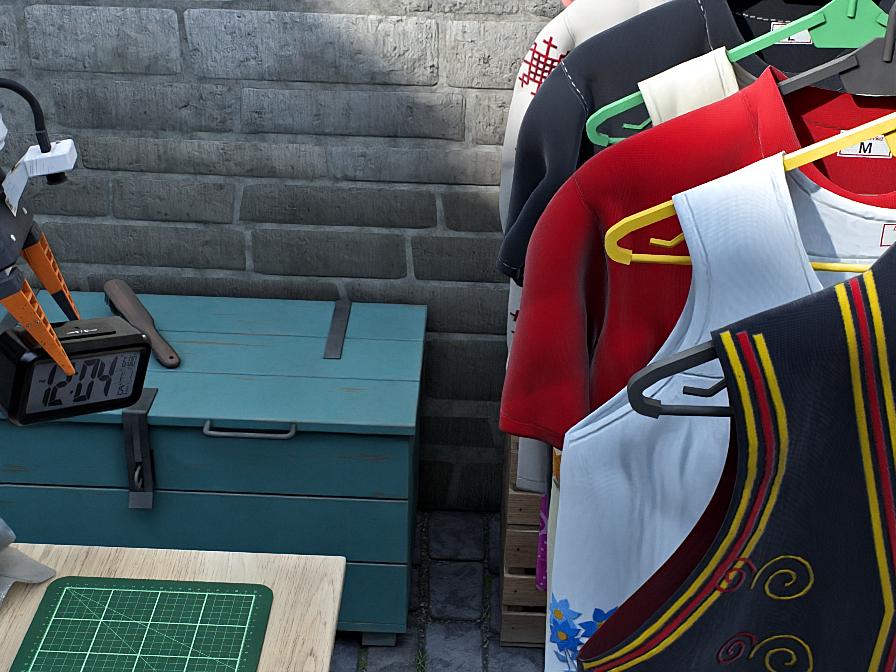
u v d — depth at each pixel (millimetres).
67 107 2515
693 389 753
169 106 2507
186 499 2367
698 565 786
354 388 2370
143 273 2668
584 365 1098
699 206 906
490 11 2408
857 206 928
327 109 2500
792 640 831
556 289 1061
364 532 2388
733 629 817
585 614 1057
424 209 2586
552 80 1306
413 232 2610
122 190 2586
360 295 2674
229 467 2334
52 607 1444
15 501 2380
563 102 1300
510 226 1378
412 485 2515
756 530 780
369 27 2428
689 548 822
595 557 1034
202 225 2617
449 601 2639
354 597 2454
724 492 805
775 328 726
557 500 1294
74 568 1506
